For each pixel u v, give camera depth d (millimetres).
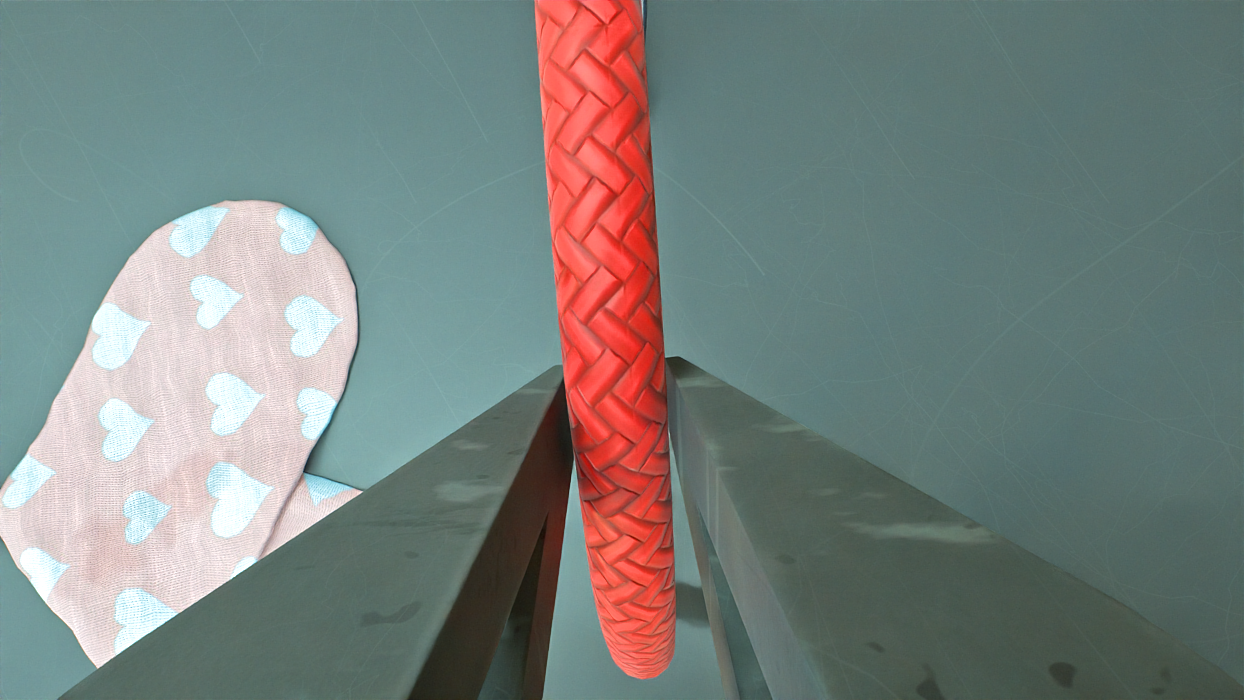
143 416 275
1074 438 267
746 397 86
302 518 266
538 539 87
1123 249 274
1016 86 282
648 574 103
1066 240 275
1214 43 282
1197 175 276
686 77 286
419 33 291
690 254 279
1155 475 265
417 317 279
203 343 278
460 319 278
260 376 276
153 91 292
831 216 279
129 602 259
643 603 106
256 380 276
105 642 255
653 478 95
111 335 279
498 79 288
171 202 287
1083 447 267
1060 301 273
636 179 84
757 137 283
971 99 282
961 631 50
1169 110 279
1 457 277
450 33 291
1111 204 276
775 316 275
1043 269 274
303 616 56
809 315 275
